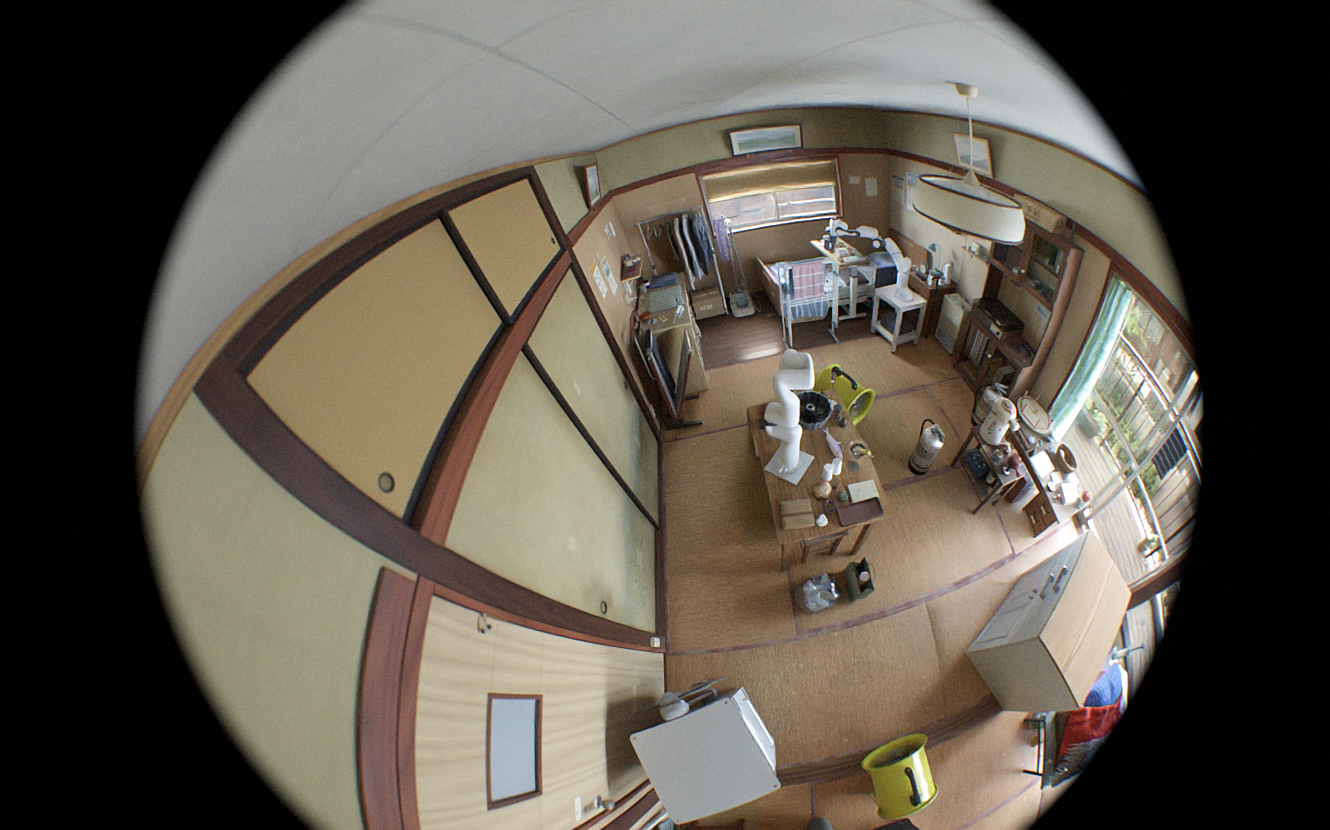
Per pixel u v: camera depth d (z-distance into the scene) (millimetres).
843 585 1753
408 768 241
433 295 737
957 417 2137
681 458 2794
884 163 2502
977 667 1000
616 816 688
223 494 141
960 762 638
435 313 745
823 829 644
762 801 987
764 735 1090
